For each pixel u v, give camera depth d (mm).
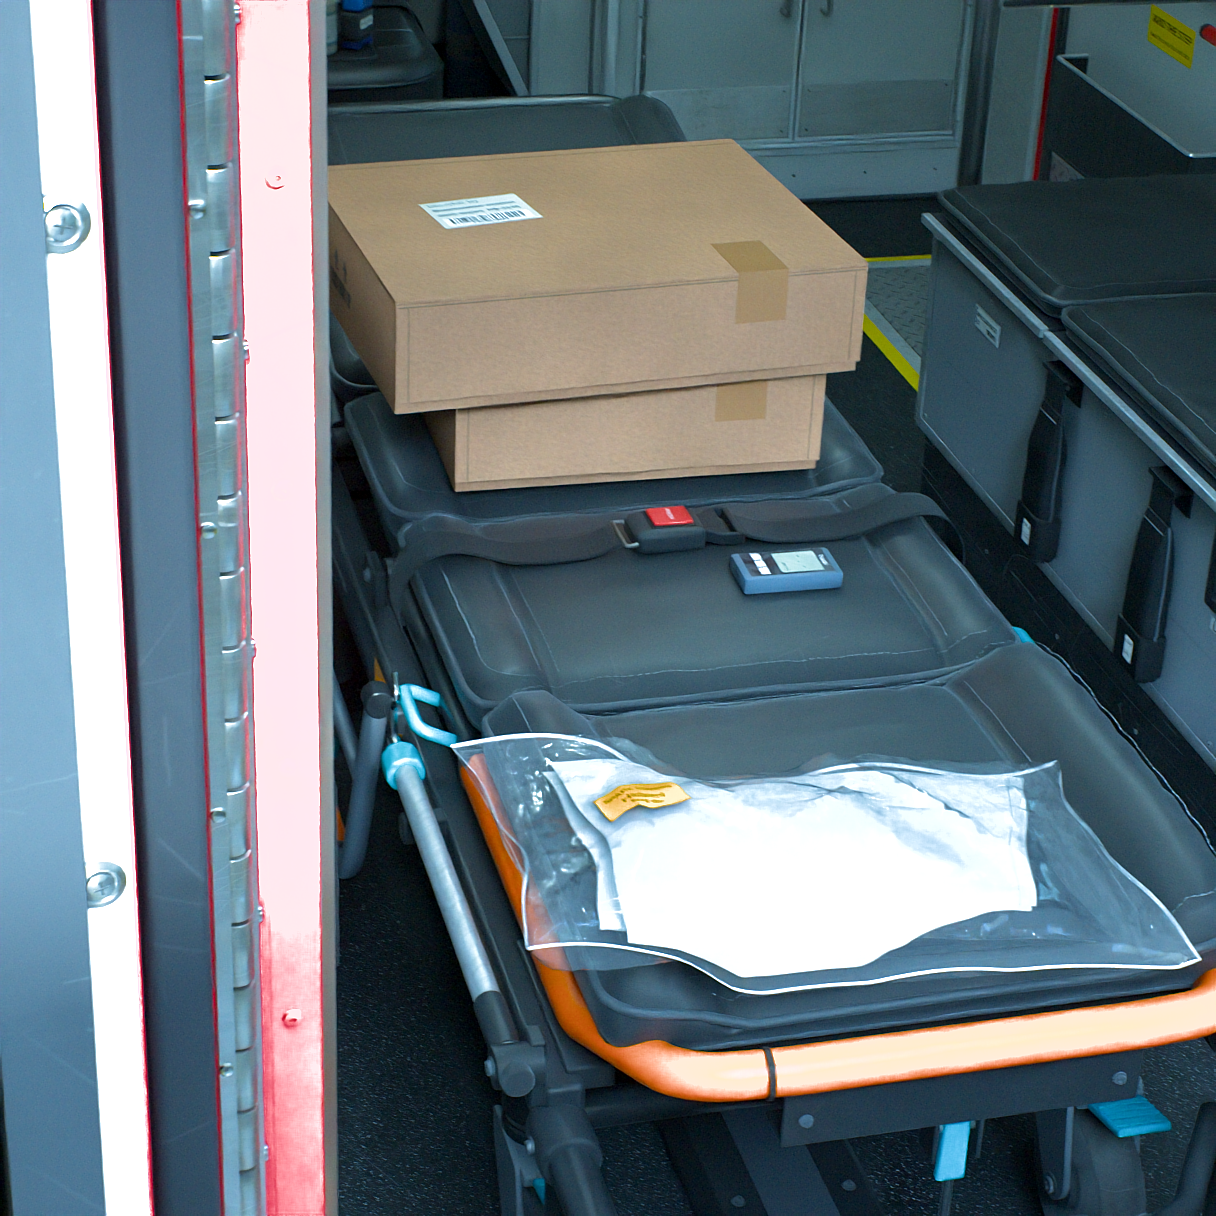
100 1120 807
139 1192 833
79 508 719
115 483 722
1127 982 1964
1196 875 1983
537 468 2562
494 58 4585
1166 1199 2392
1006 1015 1969
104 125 710
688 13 4434
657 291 2464
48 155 671
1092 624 3009
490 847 2156
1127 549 2909
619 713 2276
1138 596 2814
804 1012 1902
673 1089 1849
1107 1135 2240
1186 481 2706
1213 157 3833
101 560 729
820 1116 1877
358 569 2619
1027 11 4395
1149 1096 2520
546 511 2588
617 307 2458
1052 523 3058
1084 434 2991
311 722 851
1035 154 4413
